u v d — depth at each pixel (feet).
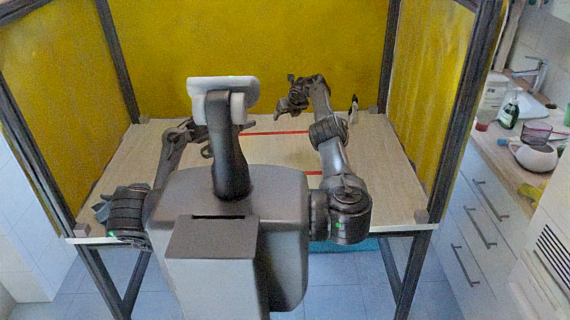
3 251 5.561
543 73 5.624
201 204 2.243
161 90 6.043
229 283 1.840
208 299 1.927
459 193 5.546
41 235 6.129
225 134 1.994
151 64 5.785
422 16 4.452
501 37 6.419
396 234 4.308
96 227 4.310
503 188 4.395
